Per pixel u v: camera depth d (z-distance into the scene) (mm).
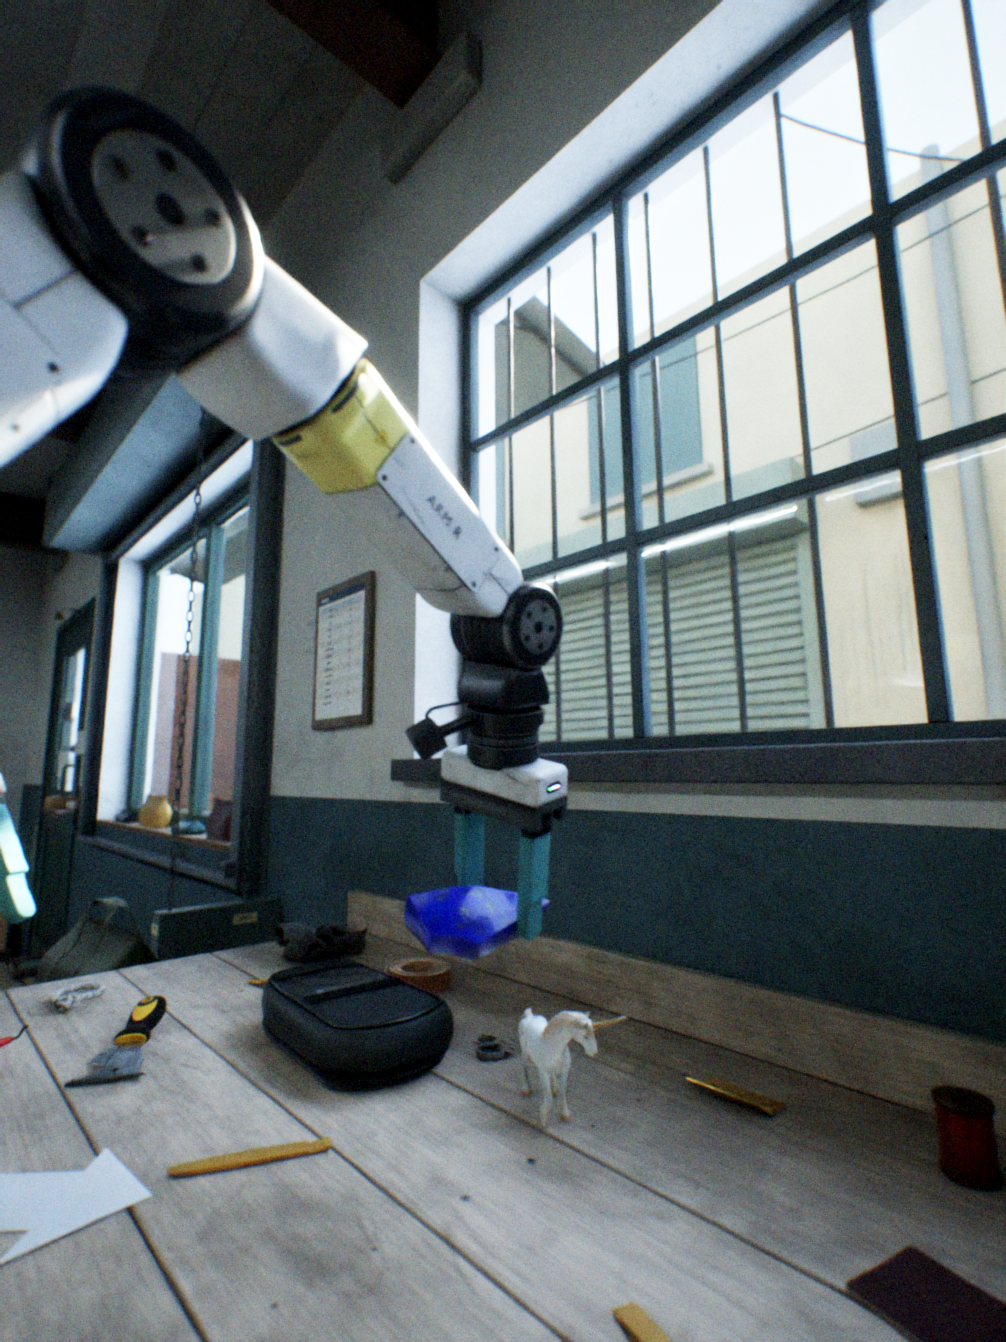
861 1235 453
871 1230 458
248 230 335
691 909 830
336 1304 397
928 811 654
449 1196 498
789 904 743
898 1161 538
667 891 858
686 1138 574
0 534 4316
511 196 1252
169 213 302
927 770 632
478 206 1329
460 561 481
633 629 1091
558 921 987
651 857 881
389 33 1365
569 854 985
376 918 1296
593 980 900
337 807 1496
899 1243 445
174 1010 895
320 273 1866
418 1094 656
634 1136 578
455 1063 725
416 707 1317
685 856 844
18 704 4888
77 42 1667
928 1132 581
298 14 1330
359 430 411
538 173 1205
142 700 3260
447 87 1378
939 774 625
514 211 1286
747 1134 580
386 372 1534
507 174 1269
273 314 359
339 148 1857
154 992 970
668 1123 599
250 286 335
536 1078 688
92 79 1756
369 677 1432
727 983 762
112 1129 595
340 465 414
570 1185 510
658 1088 665
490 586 506
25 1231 463
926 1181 512
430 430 1431
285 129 1898
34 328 266
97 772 3191
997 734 717
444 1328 379
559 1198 494
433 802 1239
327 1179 519
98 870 3002
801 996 710
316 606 1639
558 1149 559
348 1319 386
